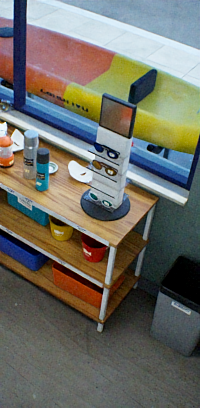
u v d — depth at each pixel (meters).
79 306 2.996
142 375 2.836
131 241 2.968
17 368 2.798
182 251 2.902
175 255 2.951
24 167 2.753
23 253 3.089
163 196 2.719
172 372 2.864
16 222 2.996
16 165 2.868
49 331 2.993
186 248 2.872
